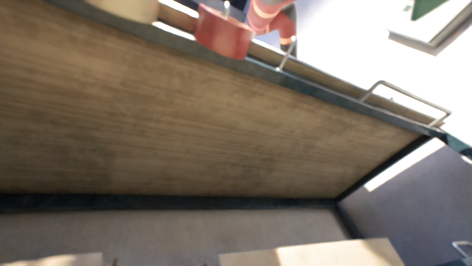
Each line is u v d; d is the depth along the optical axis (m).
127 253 0.630
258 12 0.648
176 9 0.353
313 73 0.513
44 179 0.576
